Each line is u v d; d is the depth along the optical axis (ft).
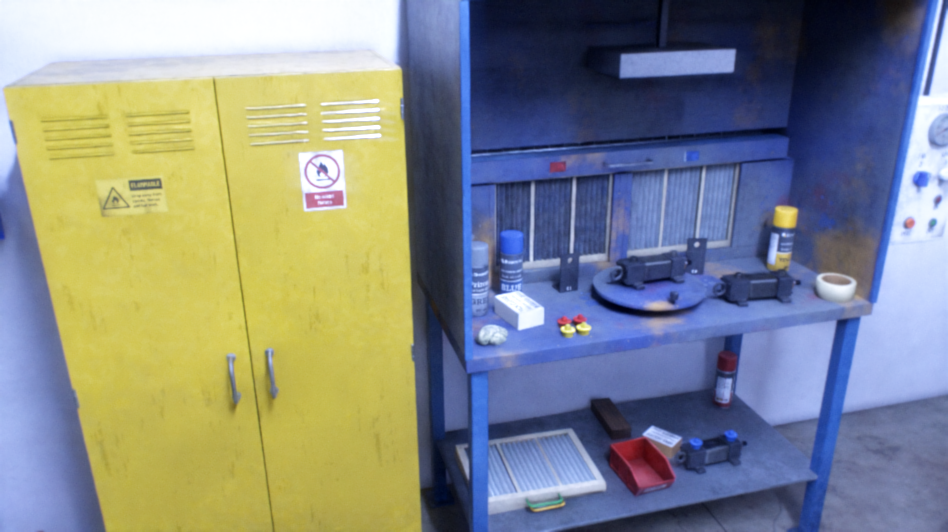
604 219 7.699
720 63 6.395
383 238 6.214
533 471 7.792
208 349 6.167
